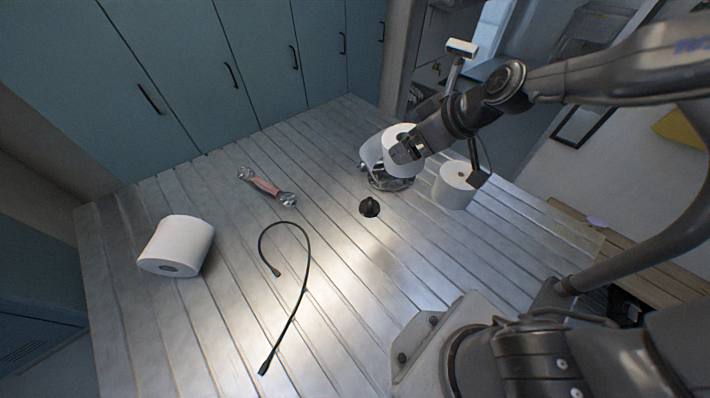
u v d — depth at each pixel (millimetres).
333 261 606
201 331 501
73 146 1113
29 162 1050
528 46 3702
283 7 983
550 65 230
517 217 703
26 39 625
